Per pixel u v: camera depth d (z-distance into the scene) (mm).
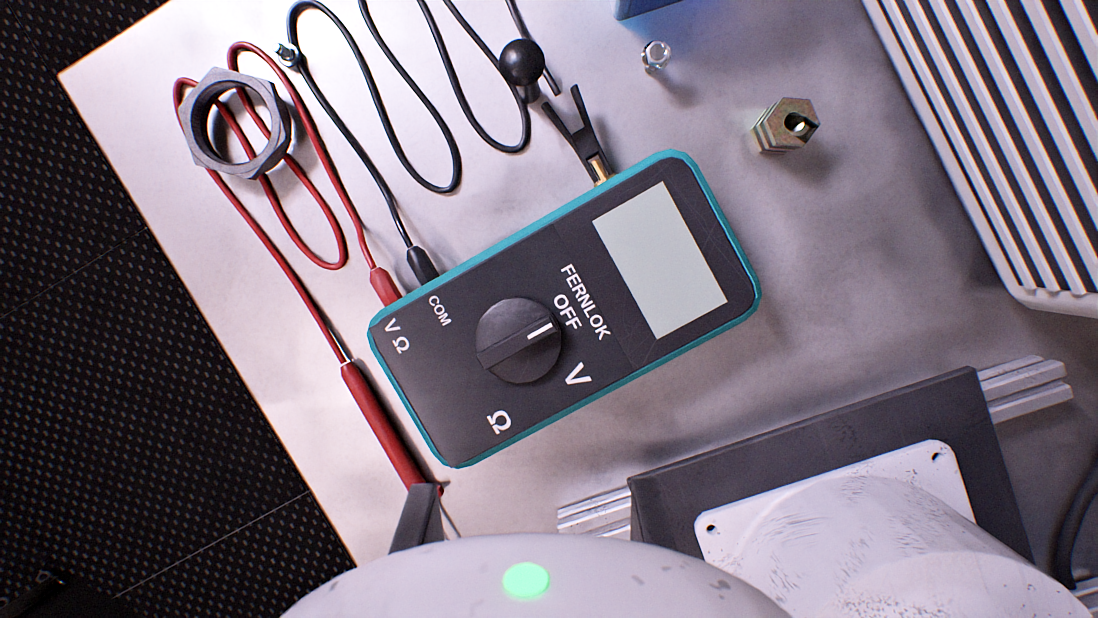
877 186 293
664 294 266
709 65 291
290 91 298
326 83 302
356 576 64
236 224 312
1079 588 304
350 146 304
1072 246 225
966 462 279
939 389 276
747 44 289
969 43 221
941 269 296
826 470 283
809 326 303
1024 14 194
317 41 299
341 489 325
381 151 304
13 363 1160
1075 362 298
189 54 303
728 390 308
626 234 264
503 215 304
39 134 1107
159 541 1186
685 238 263
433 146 302
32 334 1152
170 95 306
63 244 1128
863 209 295
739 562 280
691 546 290
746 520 282
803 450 282
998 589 208
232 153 308
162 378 1148
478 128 297
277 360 319
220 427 1153
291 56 294
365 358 316
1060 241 229
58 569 1204
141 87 307
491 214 305
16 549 1204
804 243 298
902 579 210
